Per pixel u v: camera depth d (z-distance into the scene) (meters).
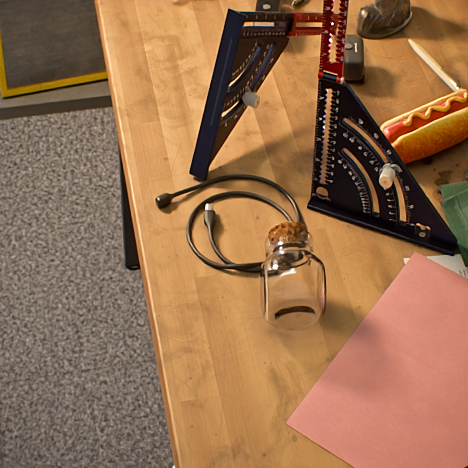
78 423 2.152
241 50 1.353
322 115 1.274
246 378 1.159
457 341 1.197
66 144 2.734
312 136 1.437
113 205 2.584
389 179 1.254
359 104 1.240
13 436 2.129
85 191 2.616
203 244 1.296
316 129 1.288
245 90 1.398
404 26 1.609
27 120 2.797
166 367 1.168
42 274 2.427
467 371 1.168
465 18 1.632
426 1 1.662
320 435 1.110
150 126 1.446
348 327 1.211
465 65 1.550
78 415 2.165
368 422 1.122
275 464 1.086
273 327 1.209
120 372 2.241
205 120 1.353
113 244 2.495
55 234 2.514
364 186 1.299
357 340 1.197
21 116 2.805
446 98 1.420
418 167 1.398
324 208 1.333
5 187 2.621
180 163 1.396
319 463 1.087
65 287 2.401
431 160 1.407
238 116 1.407
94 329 2.319
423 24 1.619
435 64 1.532
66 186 2.627
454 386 1.154
